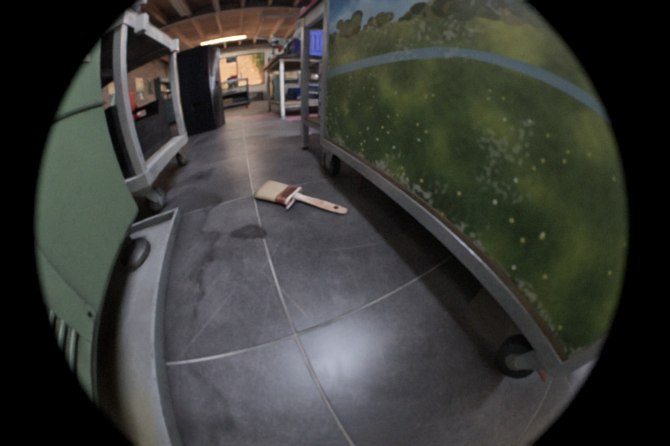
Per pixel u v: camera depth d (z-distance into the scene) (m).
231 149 1.051
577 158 0.066
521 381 0.154
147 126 0.475
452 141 0.232
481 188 0.211
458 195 0.253
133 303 0.257
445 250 0.455
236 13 2.168
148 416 0.088
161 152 0.547
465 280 0.378
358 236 0.487
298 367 0.246
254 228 0.494
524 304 0.157
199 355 0.229
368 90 0.358
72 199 0.100
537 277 0.141
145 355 0.183
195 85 1.295
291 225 0.510
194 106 1.462
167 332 0.243
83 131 0.101
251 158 0.903
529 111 0.106
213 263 0.393
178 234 0.456
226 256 0.413
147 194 0.457
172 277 0.344
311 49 1.465
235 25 2.880
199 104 1.470
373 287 0.372
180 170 0.839
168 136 0.711
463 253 0.259
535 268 0.145
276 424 0.165
